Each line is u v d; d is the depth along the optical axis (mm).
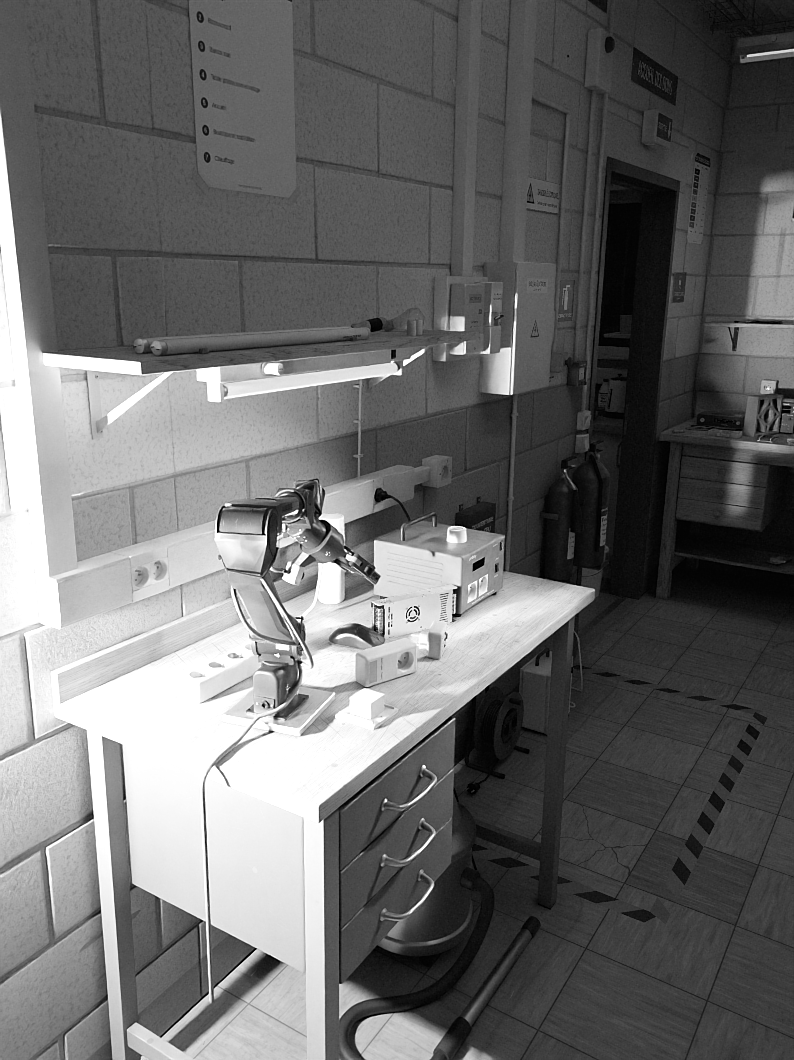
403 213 2313
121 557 1625
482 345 2585
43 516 1483
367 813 1480
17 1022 1652
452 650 1843
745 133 4683
